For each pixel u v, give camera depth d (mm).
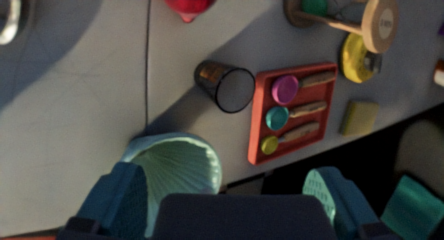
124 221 99
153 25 292
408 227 1143
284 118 426
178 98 342
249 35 359
